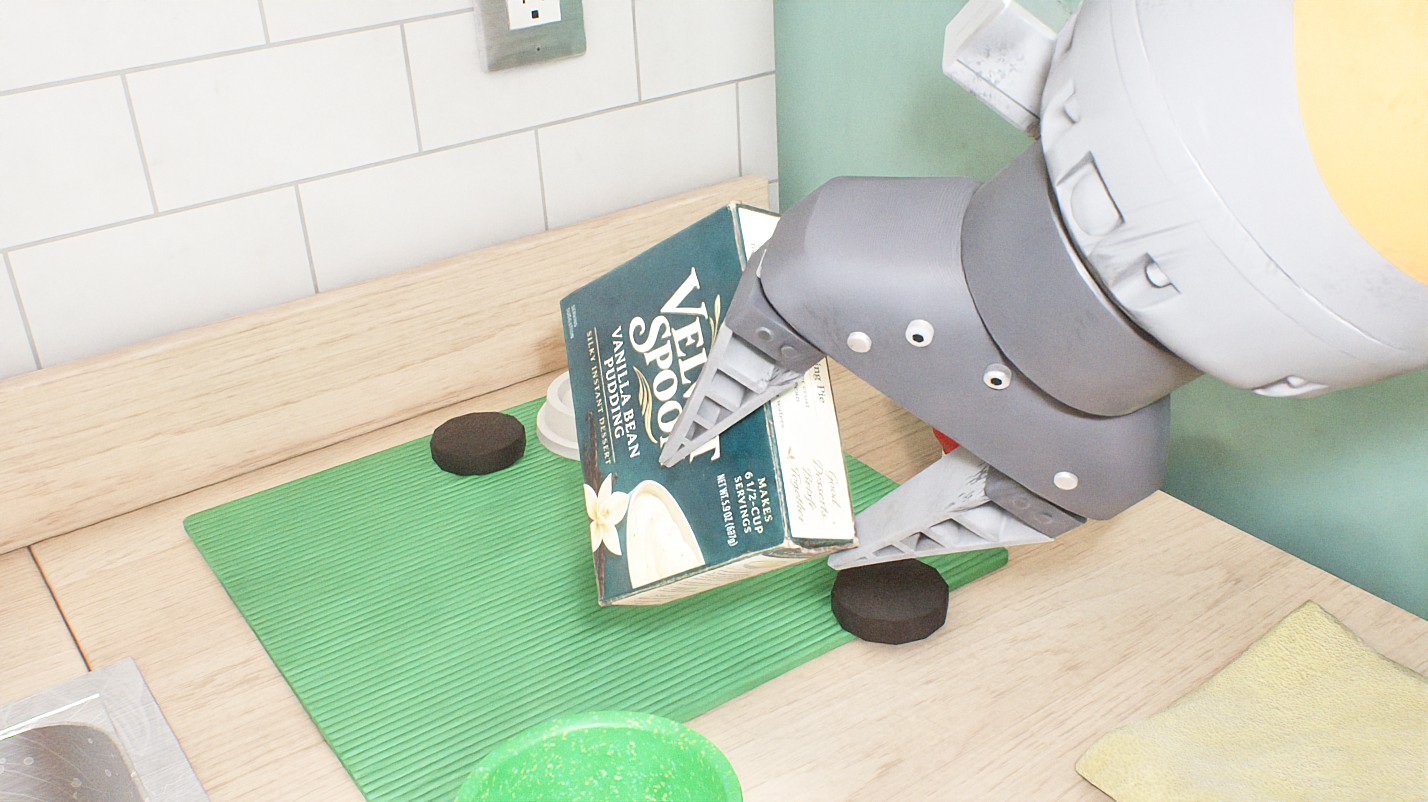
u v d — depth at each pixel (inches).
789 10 35.63
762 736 22.73
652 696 23.48
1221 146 9.07
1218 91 8.98
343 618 25.92
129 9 27.23
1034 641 24.58
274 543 28.37
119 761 23.50
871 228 12.63
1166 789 20.20
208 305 30.25
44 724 23.86
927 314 12.40
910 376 13.09
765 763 22.16
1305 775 20.62
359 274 32.06
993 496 14.66
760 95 36.93
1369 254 8.82
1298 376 10.18
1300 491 27.11
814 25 34.99
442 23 31.07
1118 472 13.36
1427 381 24.20
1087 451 13.18
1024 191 11.63
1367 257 8.85
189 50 28.15
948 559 26.66
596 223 34.54
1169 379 11.70
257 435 31.15
